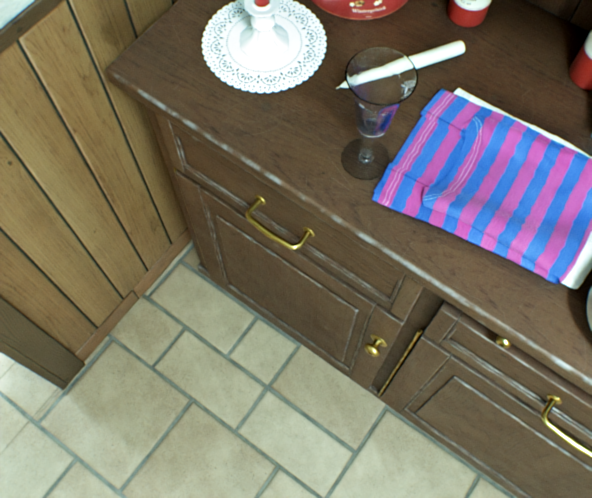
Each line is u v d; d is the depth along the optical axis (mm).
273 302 1428
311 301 1244
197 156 1030
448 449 1596
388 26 977
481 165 869
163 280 1766
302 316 1369
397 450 1591
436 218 830
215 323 1716
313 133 896
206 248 1416
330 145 888
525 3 1000
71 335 1526
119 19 1045
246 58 946
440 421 1342
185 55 948
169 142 1039
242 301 1603
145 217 1507
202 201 1178
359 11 962
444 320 912
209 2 991
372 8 958
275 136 893
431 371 1121
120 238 1461
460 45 939
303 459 1578
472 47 963
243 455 1580
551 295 803
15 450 1576
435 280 810
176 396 1636
